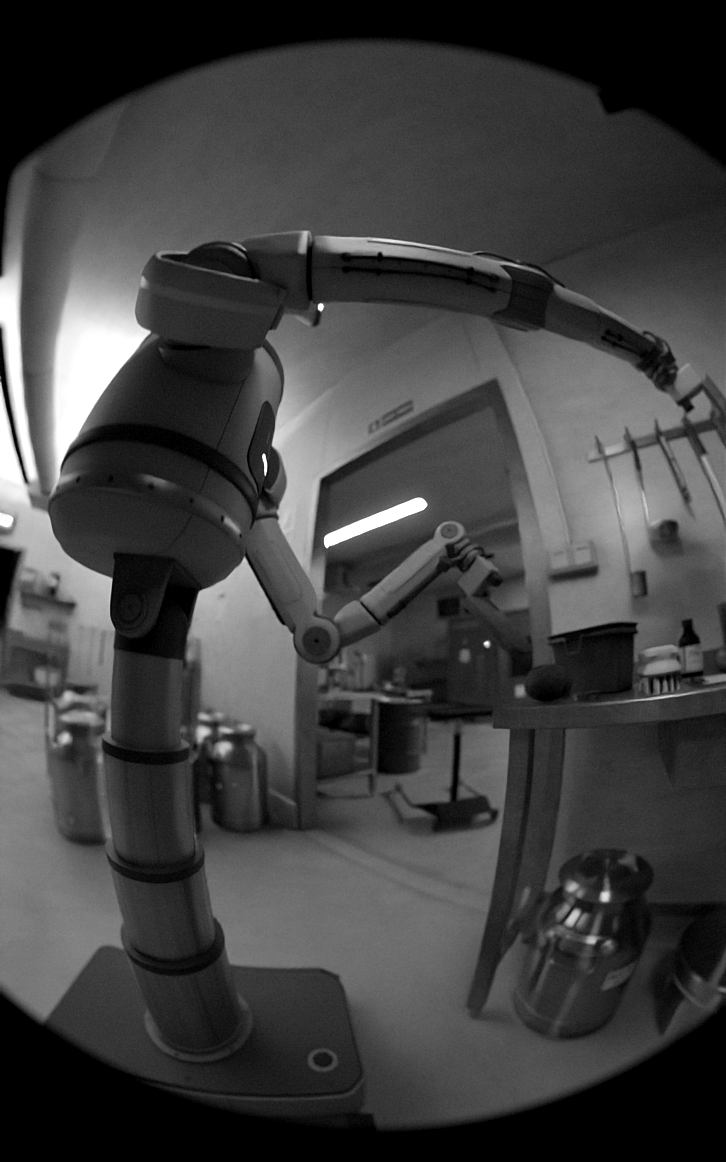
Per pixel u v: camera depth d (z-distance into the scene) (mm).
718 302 450
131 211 625
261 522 658
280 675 1869
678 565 652
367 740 4407
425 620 8468
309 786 1565
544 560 977
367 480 3749
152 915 188
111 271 950
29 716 2010
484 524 4701
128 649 303
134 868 209
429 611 8447
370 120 404
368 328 1788
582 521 901
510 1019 229
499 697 5588
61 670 3304
